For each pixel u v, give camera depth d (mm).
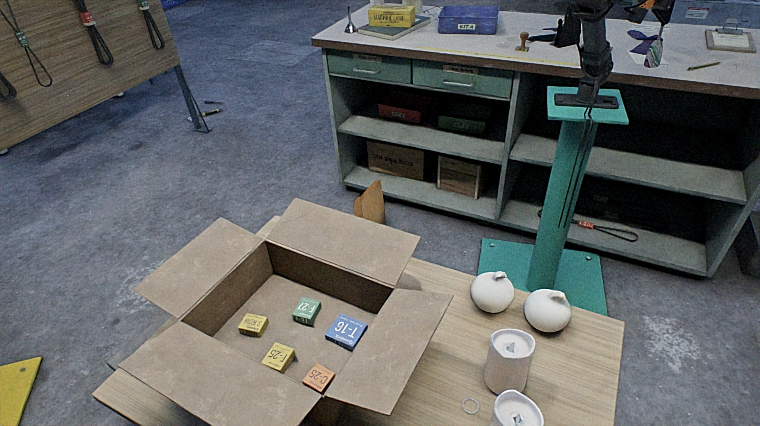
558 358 878
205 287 925
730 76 1510
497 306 930
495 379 807
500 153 2116
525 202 2353
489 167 2405
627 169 1886
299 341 942
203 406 702
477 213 2309
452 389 843
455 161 2330
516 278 2051
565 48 1796
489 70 1831
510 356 787
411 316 809
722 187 1755
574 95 1473
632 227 2157
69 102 2510
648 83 1568
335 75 2202
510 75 1803
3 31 2162
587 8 1207
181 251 986
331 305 1011
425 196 2448
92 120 3645
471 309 982
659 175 1840
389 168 2602
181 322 866
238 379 750
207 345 813
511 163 2161
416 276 1067
